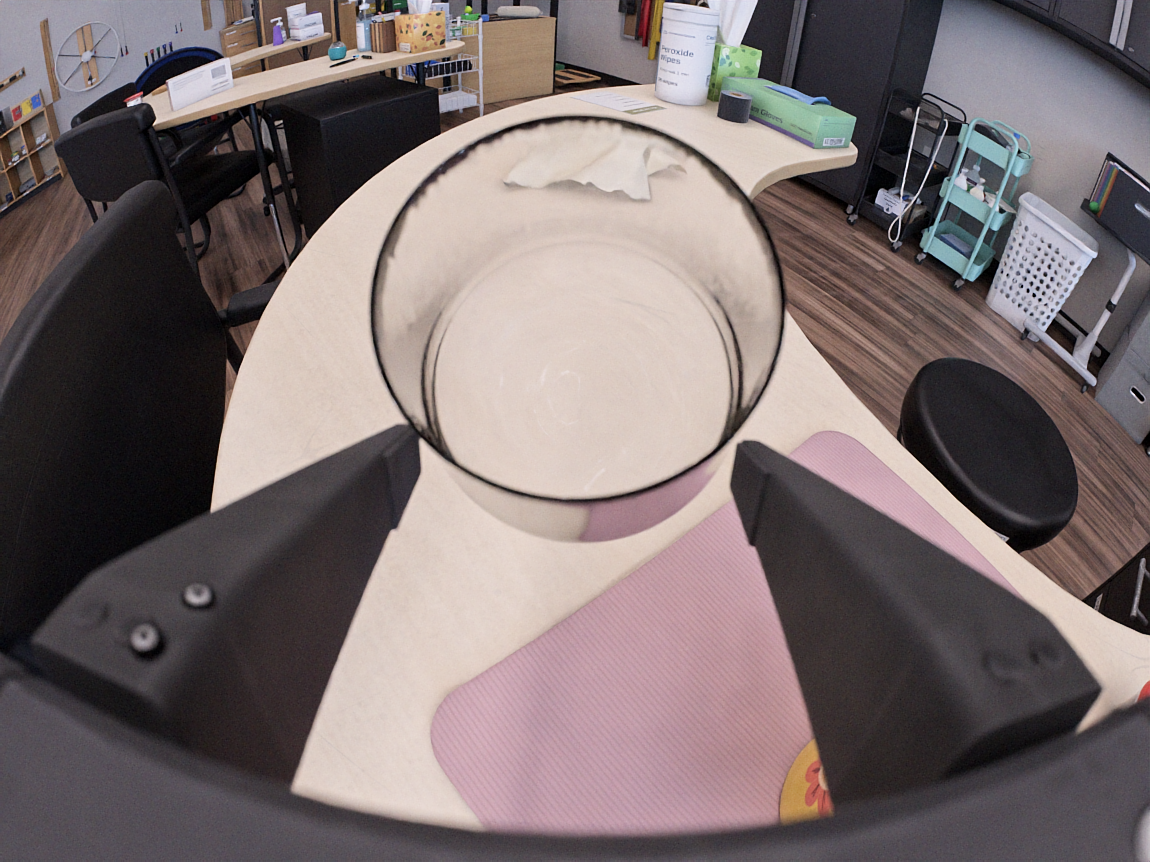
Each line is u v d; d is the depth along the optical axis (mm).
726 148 739
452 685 240
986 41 1525
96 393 325
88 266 320
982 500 615
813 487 79
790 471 86
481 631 260
